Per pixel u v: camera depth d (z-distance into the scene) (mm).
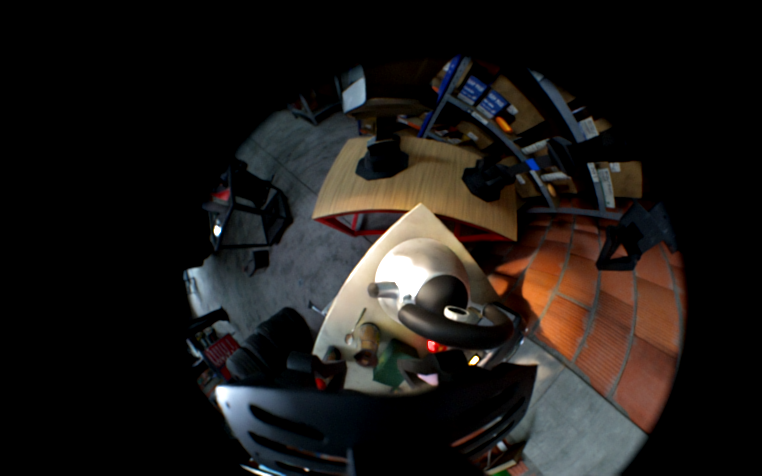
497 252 986
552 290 466
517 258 775
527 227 866
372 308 350
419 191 359
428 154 283
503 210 478
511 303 629
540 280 552
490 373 58
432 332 116
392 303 244
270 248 439
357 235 856
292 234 591
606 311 161
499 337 120
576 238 398
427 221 319
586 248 318
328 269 937
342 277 1018
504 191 440
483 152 471
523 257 735
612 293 139
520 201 731
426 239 292
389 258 267
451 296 195
